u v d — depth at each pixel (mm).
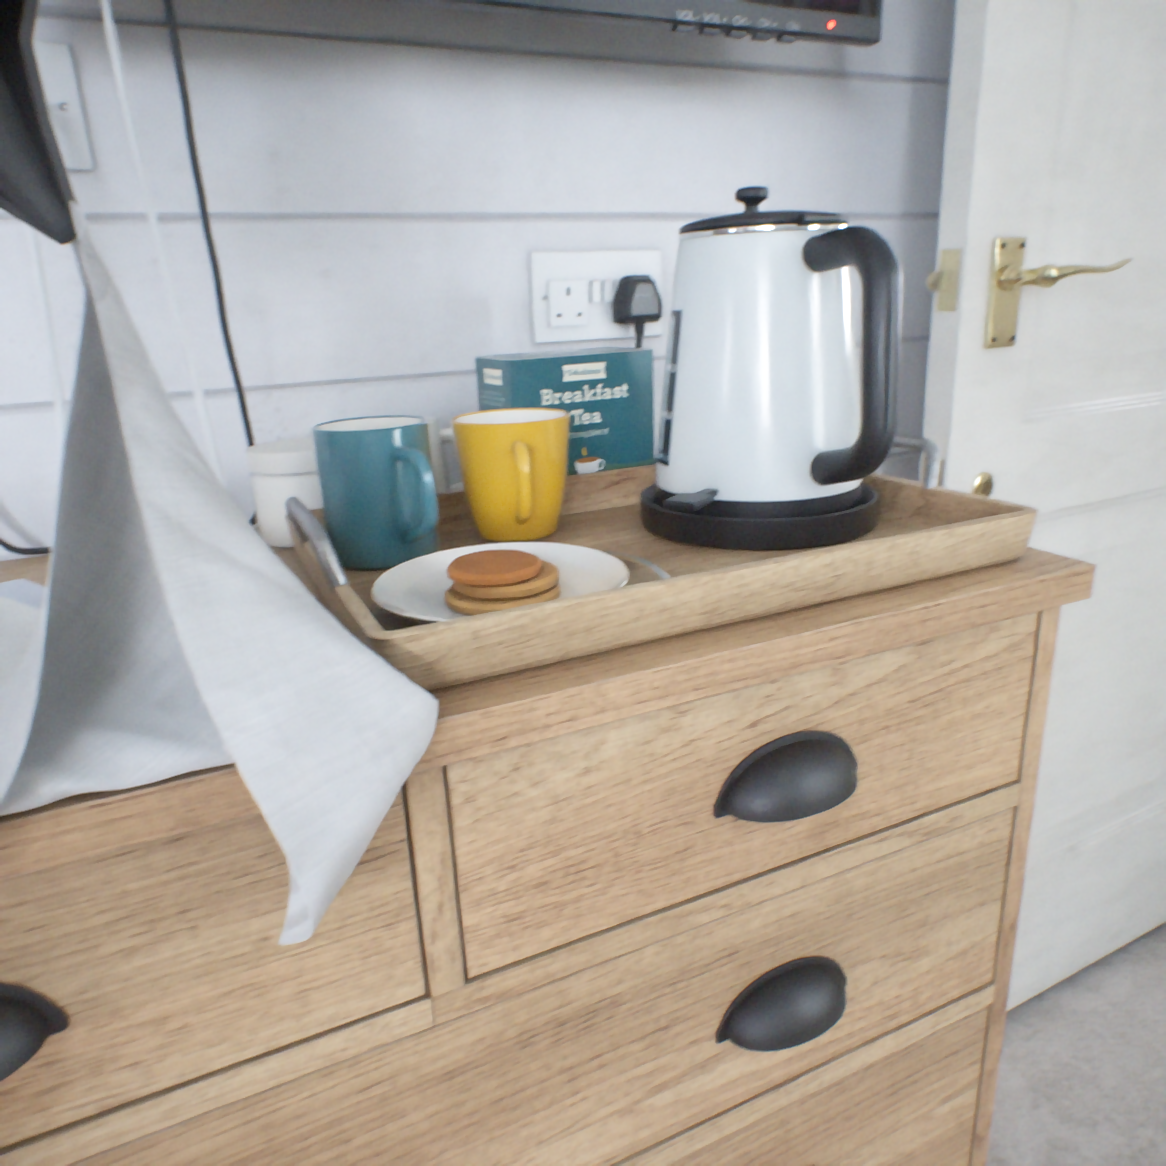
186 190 707
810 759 501
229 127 708
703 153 889
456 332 830
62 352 699
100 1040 380
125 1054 387
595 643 451
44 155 302
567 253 849
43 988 364
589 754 452
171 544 322
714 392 604
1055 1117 1096
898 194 1004
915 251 1036
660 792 479
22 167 297
